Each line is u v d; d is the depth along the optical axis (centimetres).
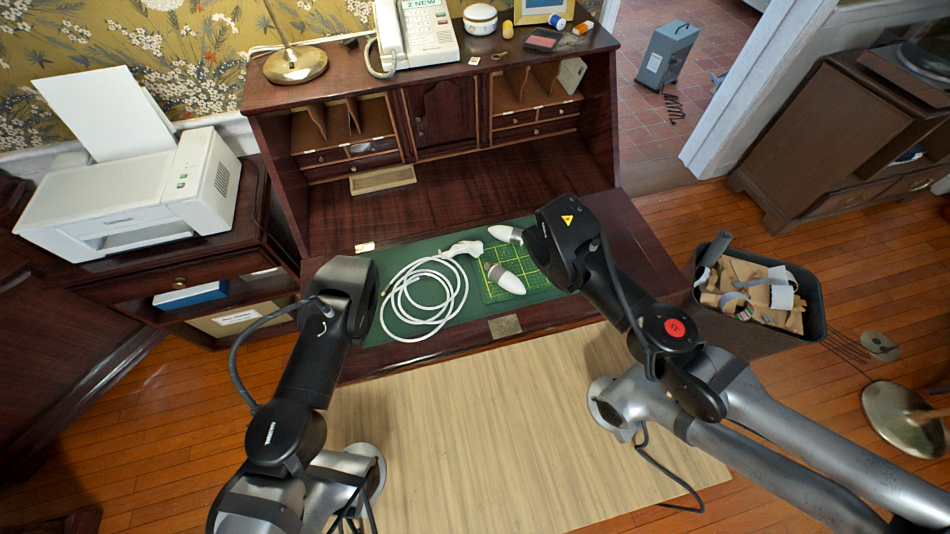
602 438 63.9
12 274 104.6
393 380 70.8
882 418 131.0
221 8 85.3
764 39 149.2
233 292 125.3
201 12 85.0
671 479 60.1
